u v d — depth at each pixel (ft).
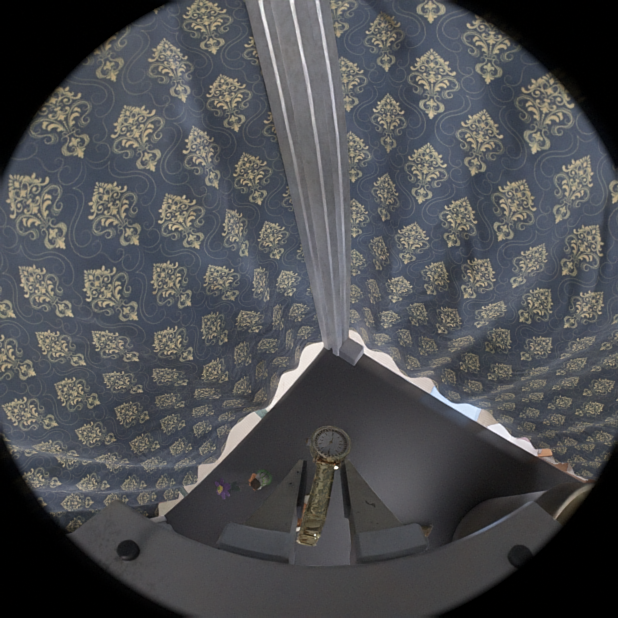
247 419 3.641
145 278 0.369
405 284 0.736
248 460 1.008
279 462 0.990
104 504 0.312
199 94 0.245
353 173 0.558
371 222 0.682
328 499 0.207
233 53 0.200
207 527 0.694
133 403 0.483
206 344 0.608
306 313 1.111
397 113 0.319
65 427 0.219
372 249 0.774
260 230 0.632
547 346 0.352
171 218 0.383
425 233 0.531
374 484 0.837
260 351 0.978
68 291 0.211
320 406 1.175
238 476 0.943
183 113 0.238
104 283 0.269
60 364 0.239
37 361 0.174
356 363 1.307
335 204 0.555
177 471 0.785
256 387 0.989
